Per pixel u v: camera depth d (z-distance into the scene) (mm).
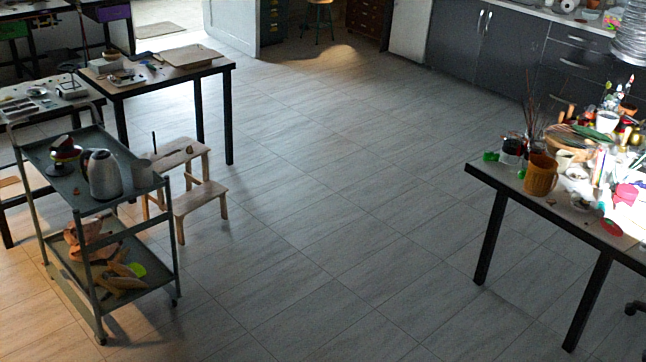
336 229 3647
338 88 5512
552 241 3670
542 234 3726
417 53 6072
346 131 4777
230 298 3084
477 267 3241
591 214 2633
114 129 4581
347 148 4536
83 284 2777
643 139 3206
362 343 2873
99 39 5729
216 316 2970
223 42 6365
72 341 2781
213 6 6308
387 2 6110
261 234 3561
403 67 6071
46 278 3132
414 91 5555
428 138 4755
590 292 2690
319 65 5983
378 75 5845
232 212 3736
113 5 5291
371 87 5578
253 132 4670
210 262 3317
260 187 4001
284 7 6205
